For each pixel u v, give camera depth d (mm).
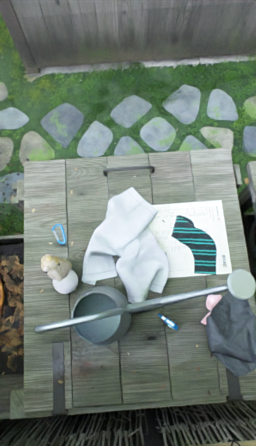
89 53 1920
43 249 941
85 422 1131
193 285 914
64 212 967
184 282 916
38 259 934
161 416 1171
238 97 2008
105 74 2048
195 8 1678
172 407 1226
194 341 878
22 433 1109
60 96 2018
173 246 940
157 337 881
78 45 1856
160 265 915
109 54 1938
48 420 1183
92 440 1003
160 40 1865
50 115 1986
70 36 1791
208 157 1006
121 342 879
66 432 1048
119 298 819
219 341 839
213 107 1991
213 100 2003
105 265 921
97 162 1004
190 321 891
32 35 1766
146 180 989
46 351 875
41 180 991
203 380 855
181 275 920
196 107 1992
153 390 850
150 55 1970
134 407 855
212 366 863
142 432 1019
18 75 2056
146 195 978
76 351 874
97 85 2031
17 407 860
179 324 889
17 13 1630
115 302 743
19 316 1578
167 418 1107
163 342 878
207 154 1008
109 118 1979
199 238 940
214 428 998
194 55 1997
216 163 1001
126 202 963
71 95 2019
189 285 914
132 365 865
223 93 2014
